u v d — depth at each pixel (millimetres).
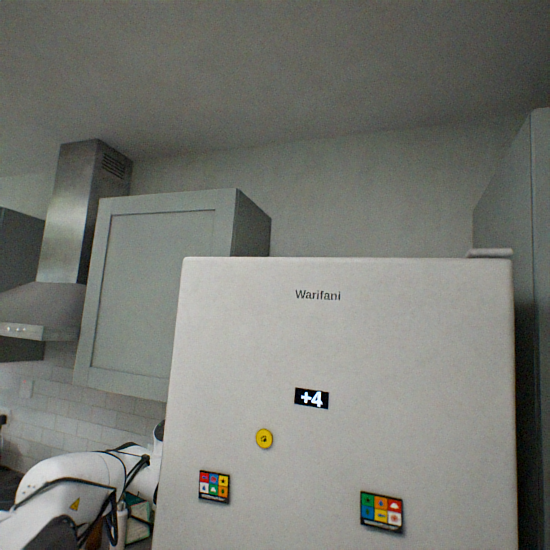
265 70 1074
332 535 559
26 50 1075
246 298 676
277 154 1493
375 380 570
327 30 912
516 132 1175
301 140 1459
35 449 1725
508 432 497
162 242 1230
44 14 937
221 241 1134
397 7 833
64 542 472
